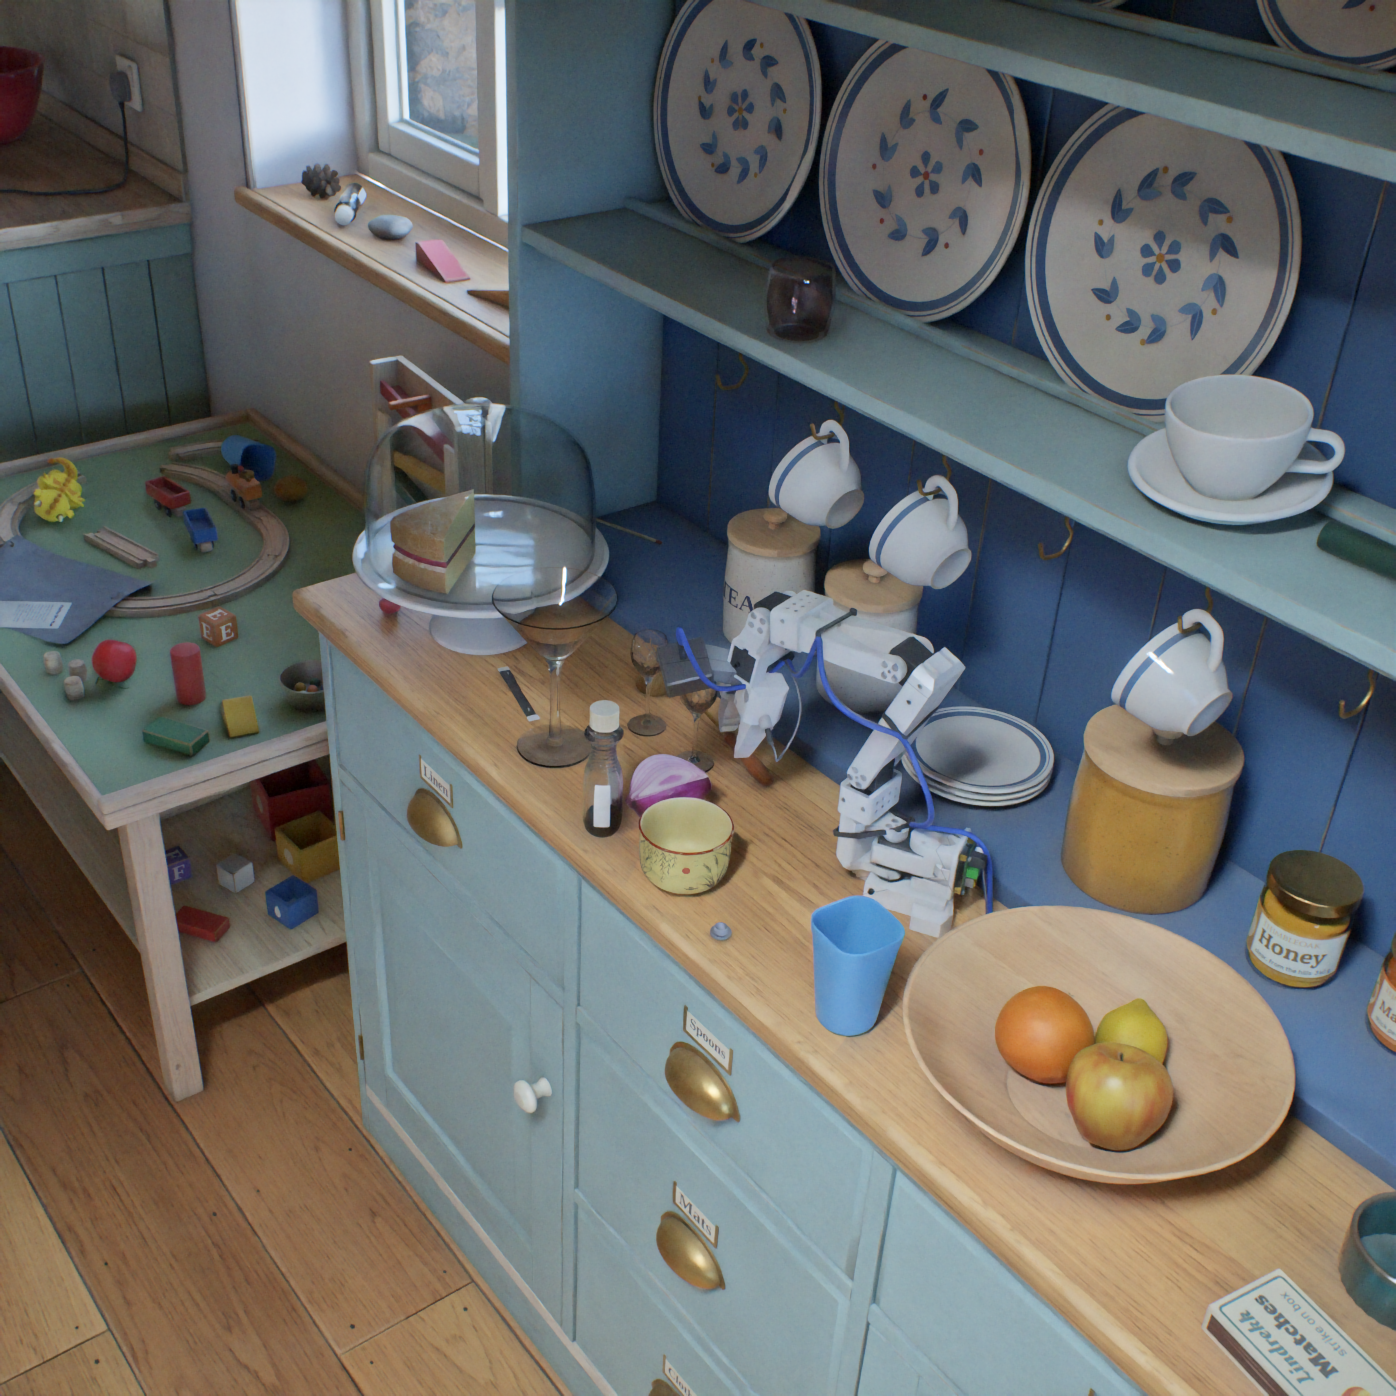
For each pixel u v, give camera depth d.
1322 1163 1.246
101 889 2.553
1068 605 1.582
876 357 1.499
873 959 1.280
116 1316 2.113
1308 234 1.264
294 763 2.210
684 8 1.733
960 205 1.509
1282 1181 1.230
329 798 2.681
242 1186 2.295
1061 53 1.185
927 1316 1.328
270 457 2.884
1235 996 1.298
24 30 3.467
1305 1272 1.161
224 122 2.829
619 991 1.594
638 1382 1.858
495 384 2.359
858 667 1.370
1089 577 1.550
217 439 3.015
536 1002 1.762
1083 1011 1.275
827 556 1.855
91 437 3.166
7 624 2.439
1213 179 1.304
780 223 1.745
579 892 1.604
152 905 2.221
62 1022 2.546
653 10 1.762
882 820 1.457
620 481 2.047
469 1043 1.961
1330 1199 1.217
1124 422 1.382
